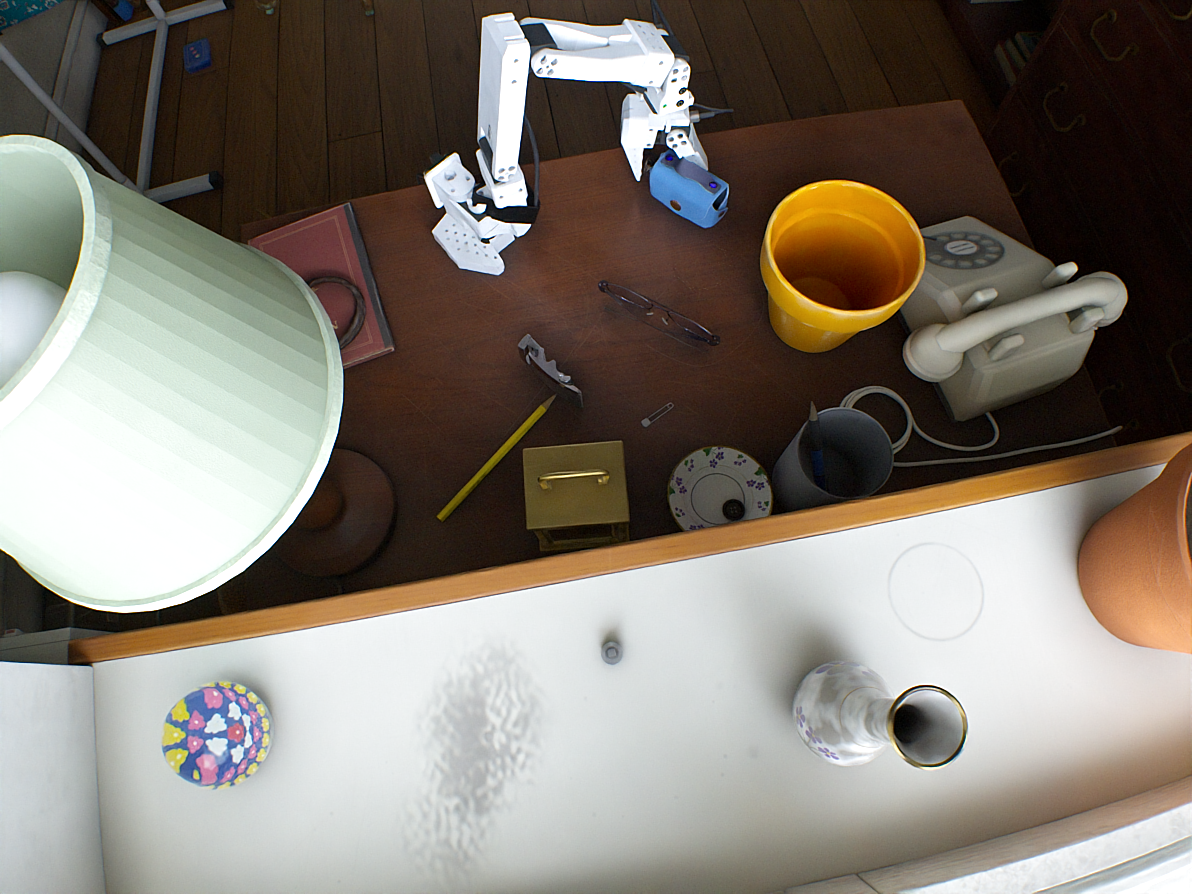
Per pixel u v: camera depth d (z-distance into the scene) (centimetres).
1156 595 35.2
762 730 42.8
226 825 42.8
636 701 43.7
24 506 27.9
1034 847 36.4
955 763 41.4
